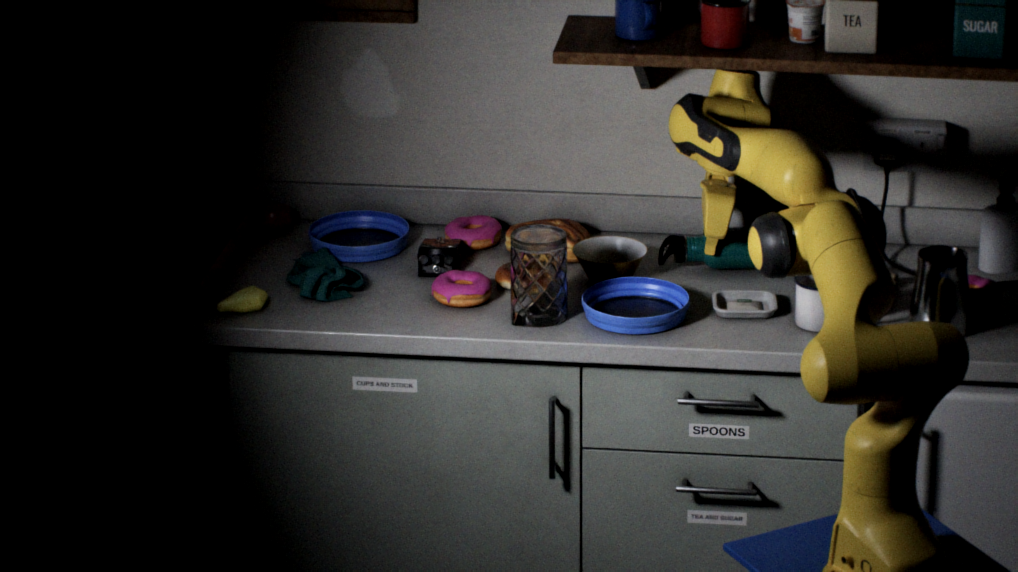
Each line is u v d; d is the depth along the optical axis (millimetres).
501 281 4695
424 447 4627
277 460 4673
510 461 4617
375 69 4895
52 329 4602
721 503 4599
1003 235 4729
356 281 4726
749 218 4903
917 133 4769
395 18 4828
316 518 4708
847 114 4818
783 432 4532
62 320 4594
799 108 4825
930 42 4656
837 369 3950
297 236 4937
